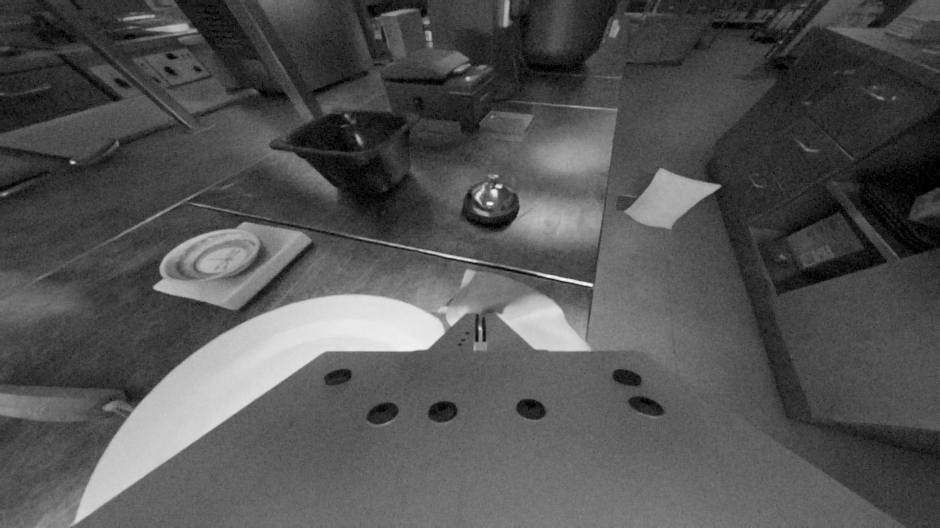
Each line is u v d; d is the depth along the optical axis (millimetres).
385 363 69
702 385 986
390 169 369
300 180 435
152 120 586
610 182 1883
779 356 1010
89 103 1244
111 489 155
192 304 279
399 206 385
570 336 235
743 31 5513
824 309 864
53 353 245
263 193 412
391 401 52
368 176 352
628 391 55
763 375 1006
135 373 232
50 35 1186
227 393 200
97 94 1256
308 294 285
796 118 1260
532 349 95
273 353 220
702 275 1324
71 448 196
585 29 748
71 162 460
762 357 1051
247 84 699
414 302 276
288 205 391
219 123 598
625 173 1959
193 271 260
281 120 604
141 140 545
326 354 75
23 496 179
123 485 157
